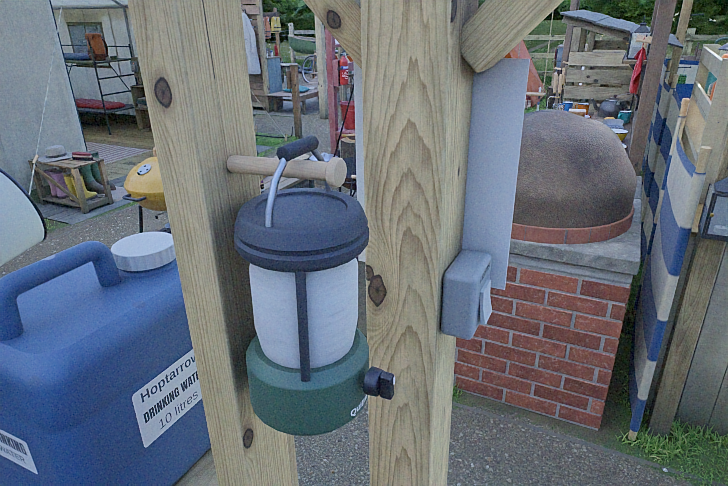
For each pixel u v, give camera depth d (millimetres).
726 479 1923
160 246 641
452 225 600
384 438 725
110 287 604
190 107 367
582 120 2018
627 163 1988
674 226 1878
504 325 2151
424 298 606
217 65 382
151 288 600
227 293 436
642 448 2061
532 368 2170
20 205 739
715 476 1936
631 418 2211
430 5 479
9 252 746
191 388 634
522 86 561
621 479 1929
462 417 2230
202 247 415
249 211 390
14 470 565
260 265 369
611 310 1927
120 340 529
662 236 2113
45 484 536
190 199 400
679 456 2009
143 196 2945
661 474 1947
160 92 372
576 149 1884
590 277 1918
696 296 1834
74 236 4116
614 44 5040
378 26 508
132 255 618
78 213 4554
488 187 620
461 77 534
